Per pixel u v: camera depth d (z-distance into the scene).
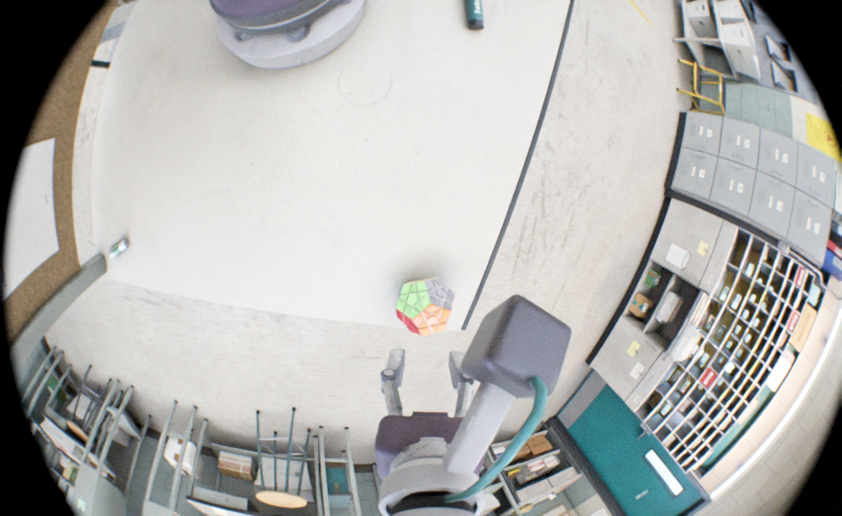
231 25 0.108
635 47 0.980
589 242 1.616
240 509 0.925
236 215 0.265
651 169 1.503
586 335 2.139
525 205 1.347
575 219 1.490
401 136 0.285
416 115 0.277
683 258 1.480
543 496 1.836
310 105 0.237
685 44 0.967
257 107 0.216
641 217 1.690
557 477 2.003
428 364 1.684
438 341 1.612
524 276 1.571
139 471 0.830
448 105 0.280
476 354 0.072
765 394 0.674
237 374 1.314
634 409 1.683
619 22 0.869
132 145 0.158
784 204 0.524
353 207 0.309
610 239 1.673
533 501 1.768
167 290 0.265
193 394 1.275
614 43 0.957
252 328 1.218
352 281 0.353
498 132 0.312
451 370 0.203
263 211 0.276
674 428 1.282
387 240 0.341
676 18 0.805
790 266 0.538
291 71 0.209
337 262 0.335
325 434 1.784
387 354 1.548
